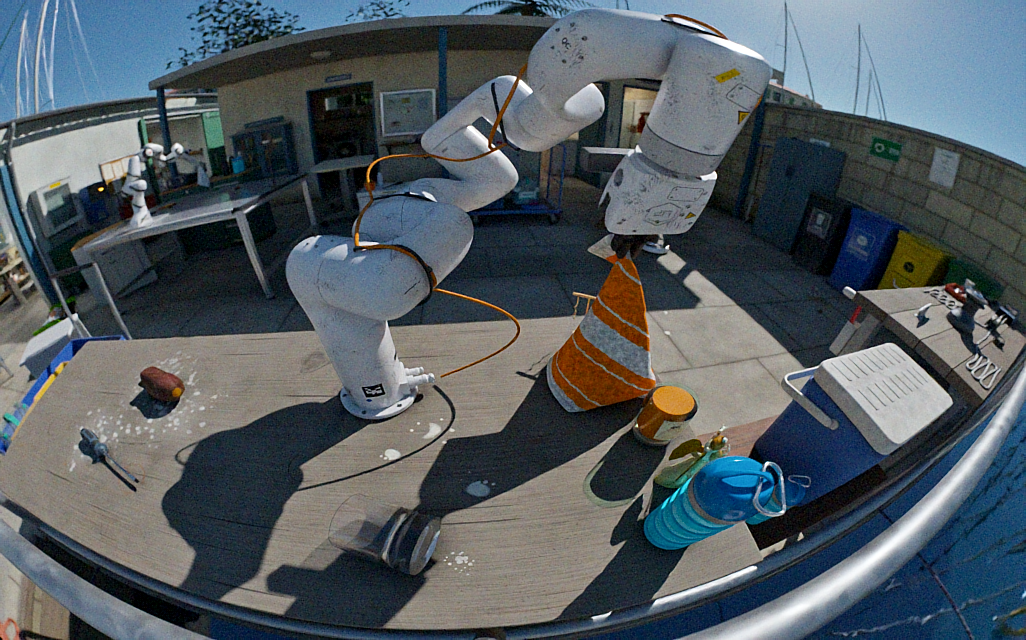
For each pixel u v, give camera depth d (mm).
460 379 586
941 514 101
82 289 2402
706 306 2260
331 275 329
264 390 528
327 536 319
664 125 234
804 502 588
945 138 1252
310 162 4428
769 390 1540
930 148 1464
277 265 2325
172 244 3506
